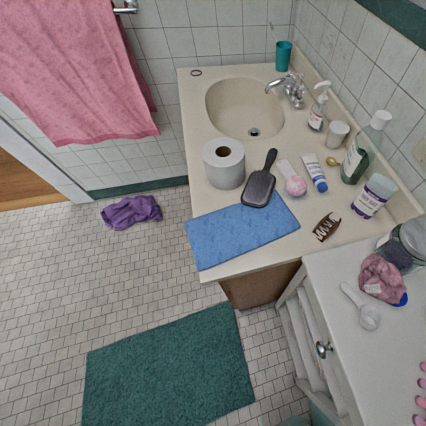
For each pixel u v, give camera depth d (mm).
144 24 824
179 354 1061
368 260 454
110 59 802
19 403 934
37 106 867
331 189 634
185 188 1610
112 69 830
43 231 1354
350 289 454
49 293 1170
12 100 817
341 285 462
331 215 584
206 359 1058
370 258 471
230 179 566
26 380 975
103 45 764
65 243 1323
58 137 985
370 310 427
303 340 822
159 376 1010
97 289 1198
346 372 384
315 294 456
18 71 753
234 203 583
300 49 938
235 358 1065
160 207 1507
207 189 602
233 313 1173
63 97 854
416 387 379
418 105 478
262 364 1068
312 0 789
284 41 938
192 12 834
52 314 1119
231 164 528
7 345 1037
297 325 848
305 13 853
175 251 1345
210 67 965
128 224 1390
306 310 634
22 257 1261
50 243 1317
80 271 1242
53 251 1292
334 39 712
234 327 1137
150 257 1314
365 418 352
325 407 605
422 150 483
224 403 973
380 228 573
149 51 898
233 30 918
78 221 1407
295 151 710
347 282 470
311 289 514
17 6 643
